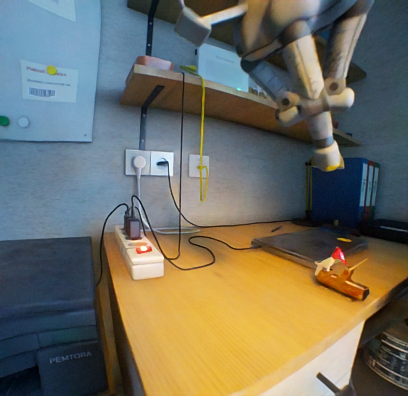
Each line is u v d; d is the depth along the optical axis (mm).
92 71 547
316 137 162
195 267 404
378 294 279
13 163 505
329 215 929
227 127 796
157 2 542
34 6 464
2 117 462
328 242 517
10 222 523
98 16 524
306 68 131
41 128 516
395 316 261
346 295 284
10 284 259
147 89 509
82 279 307
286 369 168
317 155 172
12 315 220
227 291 319
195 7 559
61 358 245
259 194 915
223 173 818
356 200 798
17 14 453
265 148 895
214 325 235
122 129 633
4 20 446
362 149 935
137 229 441
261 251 519
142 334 212
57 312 240
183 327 230
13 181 512
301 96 144
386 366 406
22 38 461
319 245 490
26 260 351
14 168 509
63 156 568
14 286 256
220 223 846
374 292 286
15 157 505
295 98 186
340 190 868
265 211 946
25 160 519
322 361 235
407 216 774
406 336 403
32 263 341
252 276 374
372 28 859
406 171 771
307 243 510
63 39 497
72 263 365
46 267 333
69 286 280
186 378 156
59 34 492
